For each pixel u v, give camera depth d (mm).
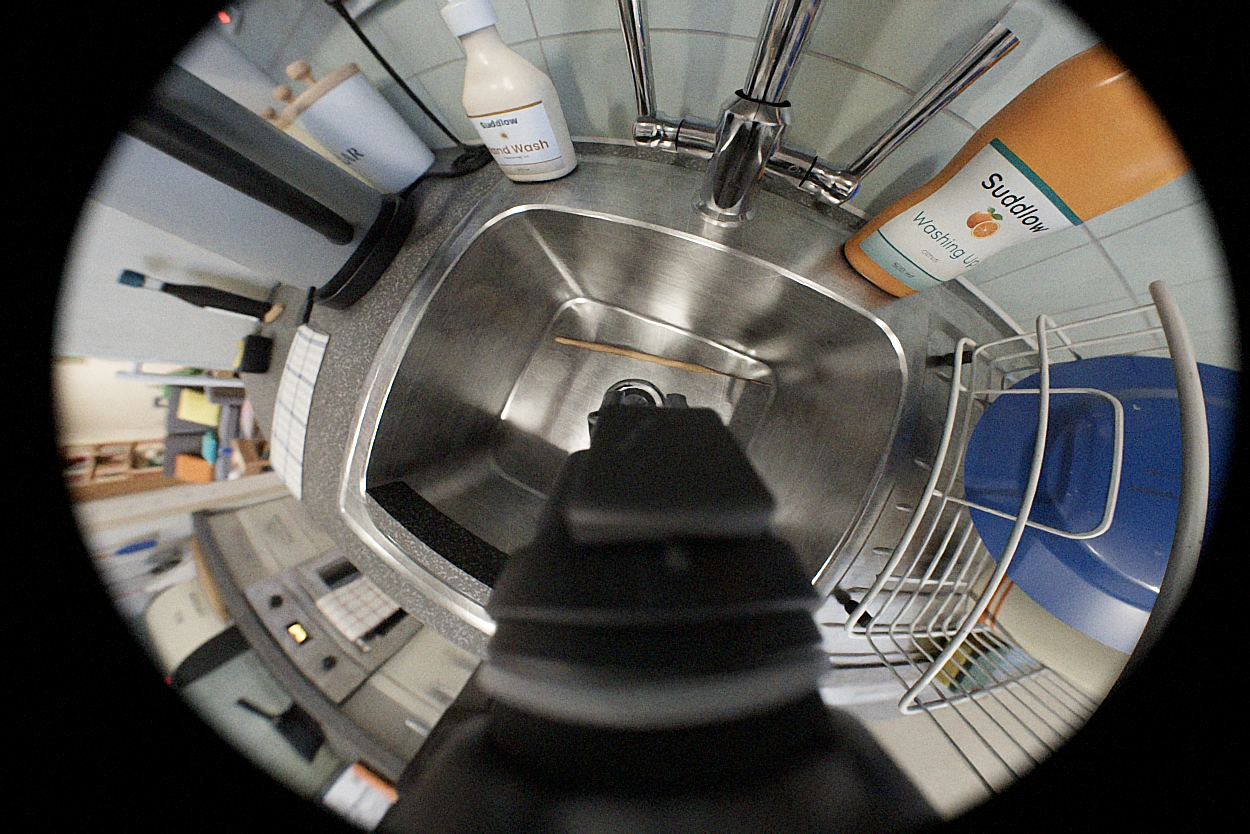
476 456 262
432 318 147
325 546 424
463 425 228
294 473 119
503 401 287
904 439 108
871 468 113
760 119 61
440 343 164
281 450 124
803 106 80
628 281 228
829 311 142
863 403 145
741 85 81
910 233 78
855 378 161
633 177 147
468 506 194
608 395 134
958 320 118
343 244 104
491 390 256
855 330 144
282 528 338
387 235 134
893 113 57
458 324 174
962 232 57
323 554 383
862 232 107
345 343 140
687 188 142
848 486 123
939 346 122
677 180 144
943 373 119
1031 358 109
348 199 95
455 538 132
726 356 295
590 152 159
